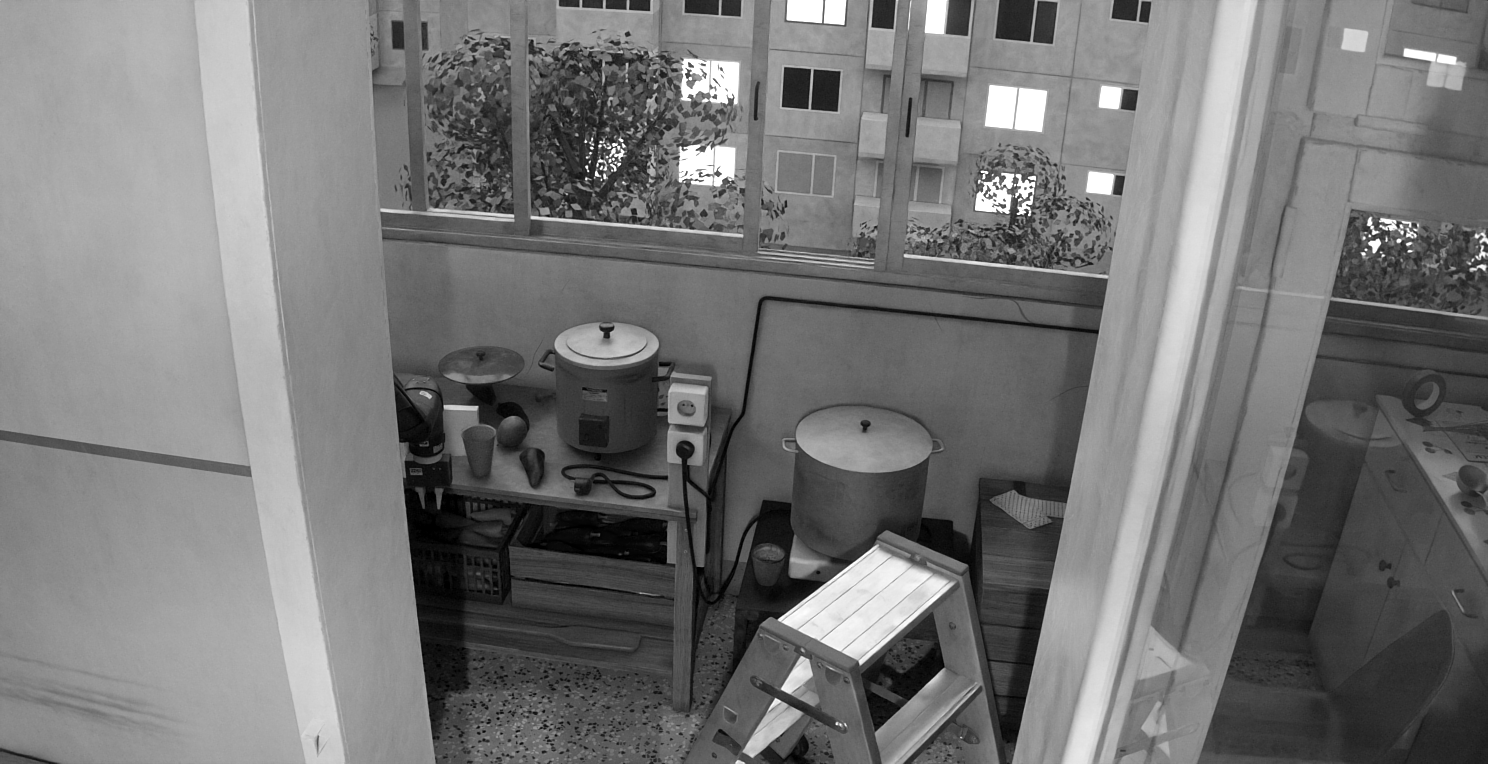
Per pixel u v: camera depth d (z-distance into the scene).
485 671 3.290
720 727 2.469
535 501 2.946
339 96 1.367
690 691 3.167
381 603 1.659
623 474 3.035
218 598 1.492
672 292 3.262
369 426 1.565
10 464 1.451
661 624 3.289
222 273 1.272
